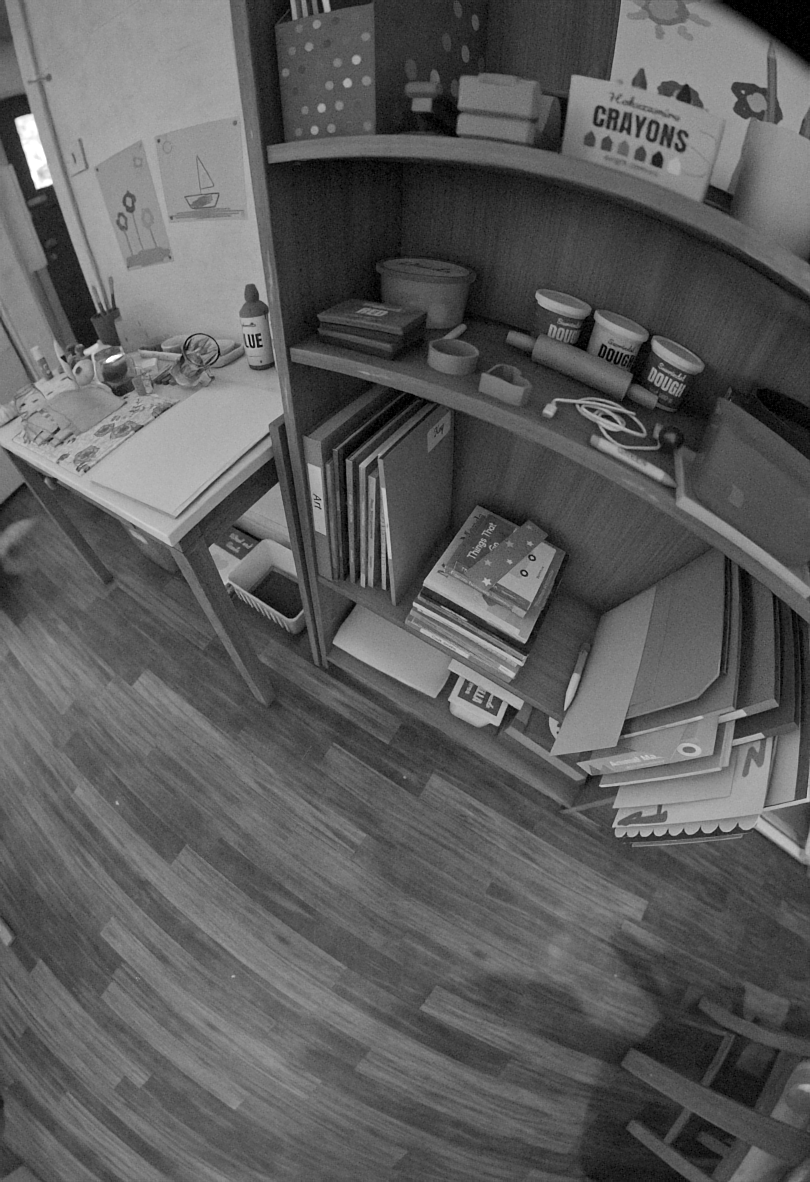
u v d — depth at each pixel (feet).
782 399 0.799
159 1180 1.611
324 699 3.713
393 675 3.199
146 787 3.387
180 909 2.913
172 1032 2.408
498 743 3.212
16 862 3.023
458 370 1.128
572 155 0.419
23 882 2.939
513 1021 2.375
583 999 2.377
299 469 1.817
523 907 2.817
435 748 3.471
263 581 4.243
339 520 2.082
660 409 1.121
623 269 0.917
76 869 3.032
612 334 1.030
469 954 2.683
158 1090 2.125
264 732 3.594
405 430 1.754
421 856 3.073
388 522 1.898
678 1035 2.008
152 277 2.187
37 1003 2.400
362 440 1.800
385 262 1.244
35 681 3.900
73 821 3.233
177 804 3.319
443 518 2.512
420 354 1.218
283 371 1.369
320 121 0.532
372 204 1.049
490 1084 2.119
